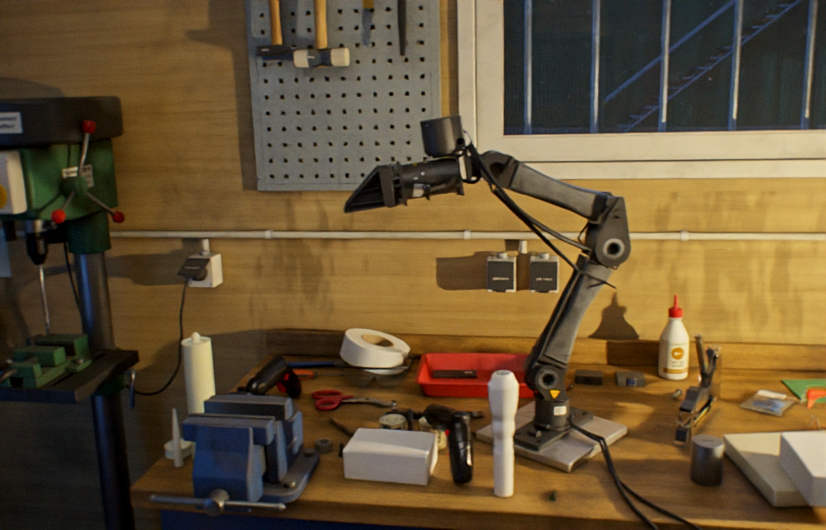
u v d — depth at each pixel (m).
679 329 1.725
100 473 1.989
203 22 1.868
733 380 1.727
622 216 1.357
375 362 1.768
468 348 1.893
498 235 1.832
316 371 1.855
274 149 1.886
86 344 1.805
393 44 1.787
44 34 1.942
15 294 2.108
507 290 1.820
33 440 2.196
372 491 1.294
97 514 2.211
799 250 1.748
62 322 2.102
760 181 1.732
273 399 1.272
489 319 1.901
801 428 1.481
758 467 1.276
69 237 1.855
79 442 2.171
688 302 1.812
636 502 1.237
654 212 1.784
